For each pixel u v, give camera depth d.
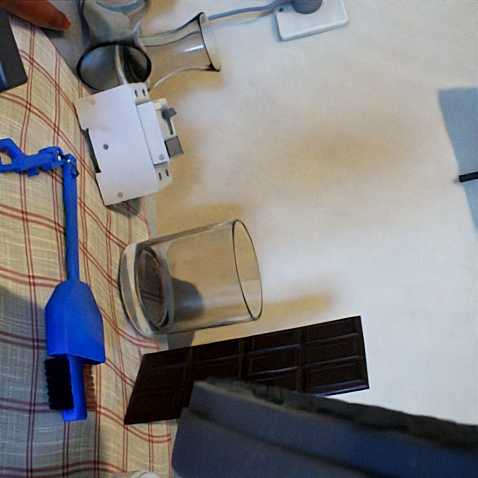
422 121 0.617
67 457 0.332
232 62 0.705
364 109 0.639
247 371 0.414
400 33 0.656
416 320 0.559
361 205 0.608
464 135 0.599
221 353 0.440
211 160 0.672
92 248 0.425
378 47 0.658
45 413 0.322
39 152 0.368
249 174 0.654
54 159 0.377
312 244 0.610
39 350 0.332
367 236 0.597
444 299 0.557
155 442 0.451
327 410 0.056
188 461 0.059
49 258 0.365
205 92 0.702
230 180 0.658
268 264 0.617
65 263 0.384
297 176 0.637
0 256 0.316
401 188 0.602
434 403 0.530
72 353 0.340
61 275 0.376
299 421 0.051
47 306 0.348
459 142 0.599
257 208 0.639
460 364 0.534
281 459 0.050
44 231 0.367
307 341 0.423
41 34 0.408
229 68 0.704
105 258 0.444
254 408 0.055
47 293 0.355
